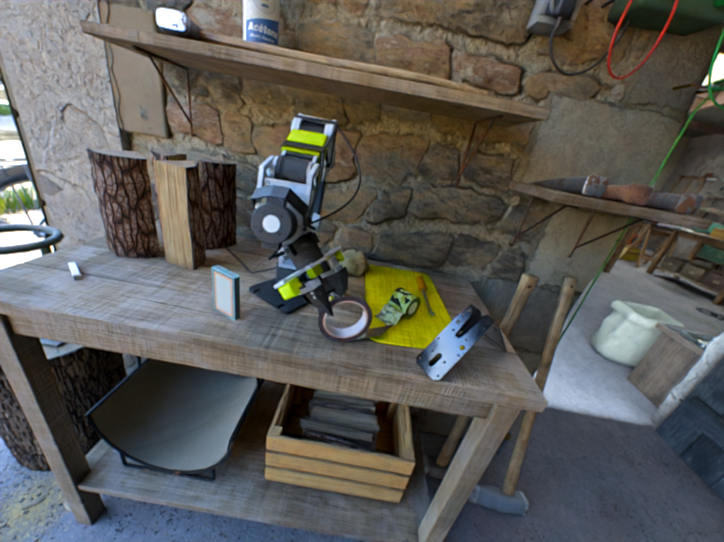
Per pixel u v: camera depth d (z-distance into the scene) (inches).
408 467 29.27
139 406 33.36
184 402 37.63
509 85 28.73
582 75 28.15
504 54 28.01
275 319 21.70
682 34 25.76
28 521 31.64
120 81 30.84
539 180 31.95
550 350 37.05
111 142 33.46
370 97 26.99
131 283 22.76
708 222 23.77
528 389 19.42
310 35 28.22
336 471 30.42
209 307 21.65
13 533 30.61
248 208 36.25
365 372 18.72
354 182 34.14
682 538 41.70
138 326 18.55
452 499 25.11
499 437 21.43
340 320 23.10
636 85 27.77
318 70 21.96
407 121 31.09
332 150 22.51
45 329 20.70
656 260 182.31
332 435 32.90
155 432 33.31
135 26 28.69
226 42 23.51
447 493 25.29
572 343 87.34
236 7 28.08
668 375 65.80
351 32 28.01
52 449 26.34
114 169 23.12
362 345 20.66
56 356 30.81
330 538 34.80
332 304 19.00
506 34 26.97
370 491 31.49
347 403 37.64
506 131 30.45
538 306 38.49
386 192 34.10
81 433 35.51
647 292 147.69
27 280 20.87
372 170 33.14
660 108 28.39
